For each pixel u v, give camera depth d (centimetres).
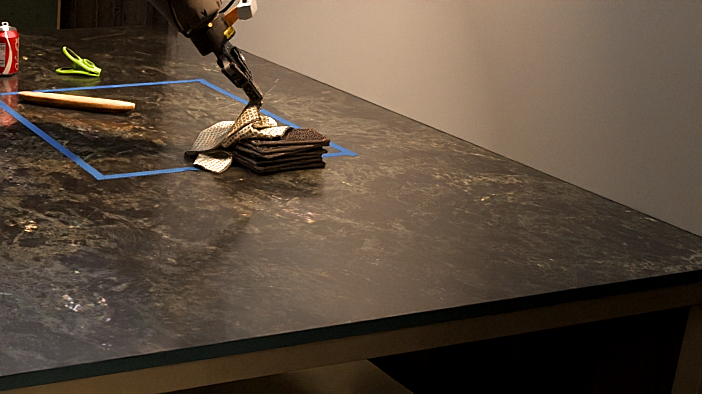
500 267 177.1
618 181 206.1
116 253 178.2
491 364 253.9
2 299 161.4
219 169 217.6
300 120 252.2
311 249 181.9
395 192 208.8
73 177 211.8
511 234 190.5
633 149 202.5
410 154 230.8
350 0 272.1
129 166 218.8
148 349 148.3
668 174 196.5
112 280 168.5
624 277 174.7
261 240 185.0
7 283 166.5
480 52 234.6
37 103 257.7
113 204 198.9
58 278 168.7
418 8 250.6
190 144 233.2
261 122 227.0
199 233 187.1
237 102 265.1
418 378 277.0
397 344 162.9
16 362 144.0
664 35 194.8
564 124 216.2
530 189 212.4
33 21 449.3
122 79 282.7
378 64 264.7
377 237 187.6
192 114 254.4
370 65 267.3
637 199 202.7
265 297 164.4
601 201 207.2
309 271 173.6
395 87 259.9
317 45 285.6
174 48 317.4
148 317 157.2
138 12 397.8
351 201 203.6
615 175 206.6
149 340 150.7
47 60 299.7
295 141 217.8
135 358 146.8
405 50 255.7
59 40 323.1
